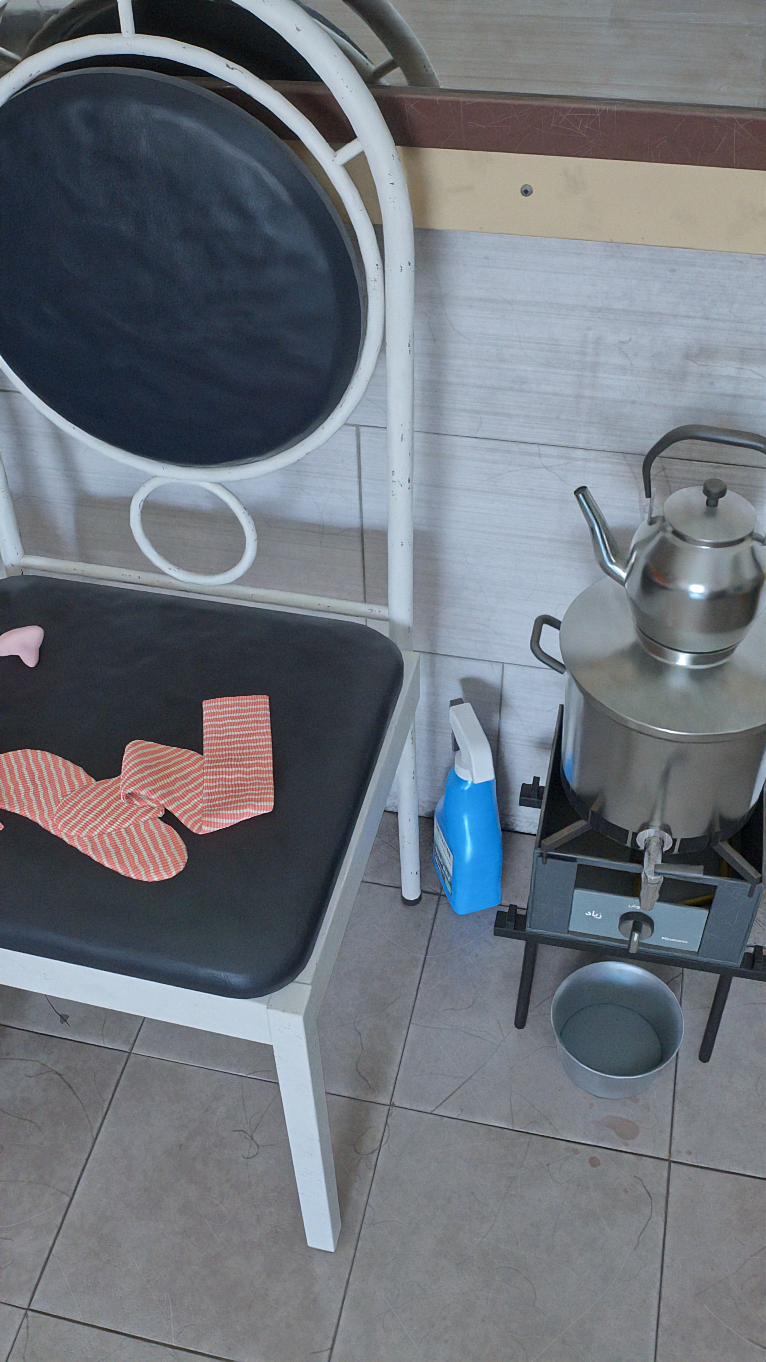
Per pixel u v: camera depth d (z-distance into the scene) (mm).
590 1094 1316
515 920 1252
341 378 982
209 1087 1335
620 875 1281
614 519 1211
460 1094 1320
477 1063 1346
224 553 1360
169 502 1327
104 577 1204
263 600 1173
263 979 879
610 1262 1188
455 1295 1171
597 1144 1276
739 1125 1285
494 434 1175
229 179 871
